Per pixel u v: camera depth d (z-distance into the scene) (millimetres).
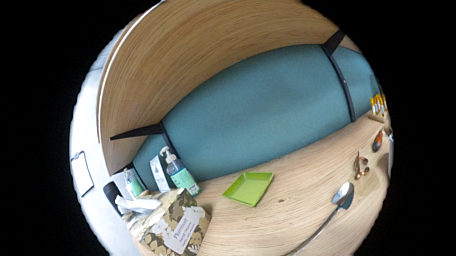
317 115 203
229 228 127
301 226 76
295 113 221
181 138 328
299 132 234
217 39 94
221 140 295
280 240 74
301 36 85
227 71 223
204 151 322
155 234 62
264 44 133
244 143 282
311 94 189
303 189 128
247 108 248
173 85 170
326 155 153
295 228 79
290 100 213
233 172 323
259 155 283
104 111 62
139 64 60
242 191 201
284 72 189
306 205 99
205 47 105
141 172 527
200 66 156
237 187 219
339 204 59
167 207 102
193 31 60
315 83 172
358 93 101
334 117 184
